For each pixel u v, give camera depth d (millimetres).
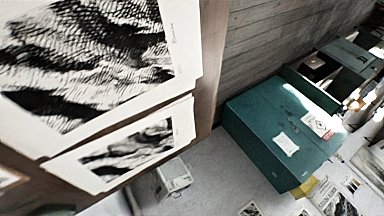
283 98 2008
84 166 406
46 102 247
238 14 1200
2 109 215
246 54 1619
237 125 1956
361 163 2038
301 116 1852
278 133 1720
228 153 2123
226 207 1755
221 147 2171
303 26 1889
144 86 342
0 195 293
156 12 253
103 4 206
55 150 320
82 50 229
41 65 211
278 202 1784
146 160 574
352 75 2239
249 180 1926
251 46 1574
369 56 2441
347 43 2639
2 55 178
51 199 424
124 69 289
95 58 248
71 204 499
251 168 2011
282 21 1577
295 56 2375
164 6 253
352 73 2229
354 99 1937
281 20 1556
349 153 2126
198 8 289
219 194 1833
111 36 240
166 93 396
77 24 205
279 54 2033
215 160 2066
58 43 206
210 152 2128
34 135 271
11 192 326
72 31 207
